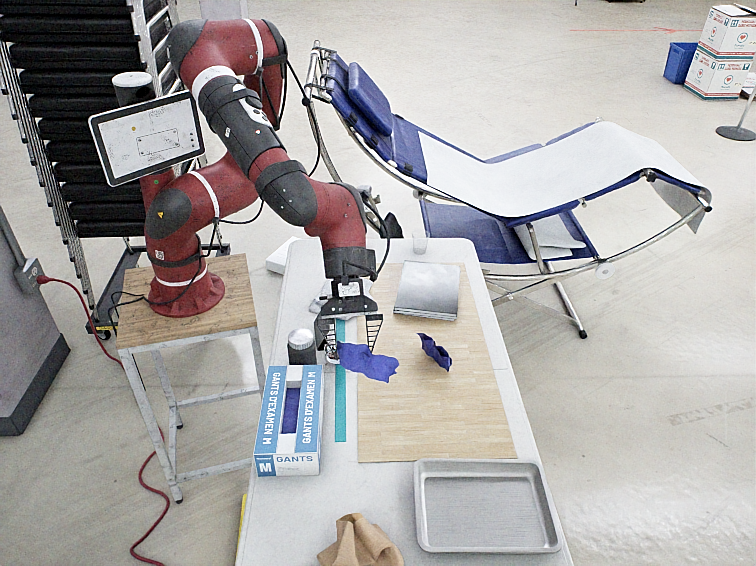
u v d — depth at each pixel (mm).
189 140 1360
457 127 4548
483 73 5700
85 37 1786
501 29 7174
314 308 1531
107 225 2190
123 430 2112
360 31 6971
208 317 1514
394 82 5426
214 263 1714
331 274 1020
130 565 1715
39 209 3392
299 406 1178
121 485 1930
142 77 1211
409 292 1566
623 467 2022
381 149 2038
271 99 1221
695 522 1860
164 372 1933
